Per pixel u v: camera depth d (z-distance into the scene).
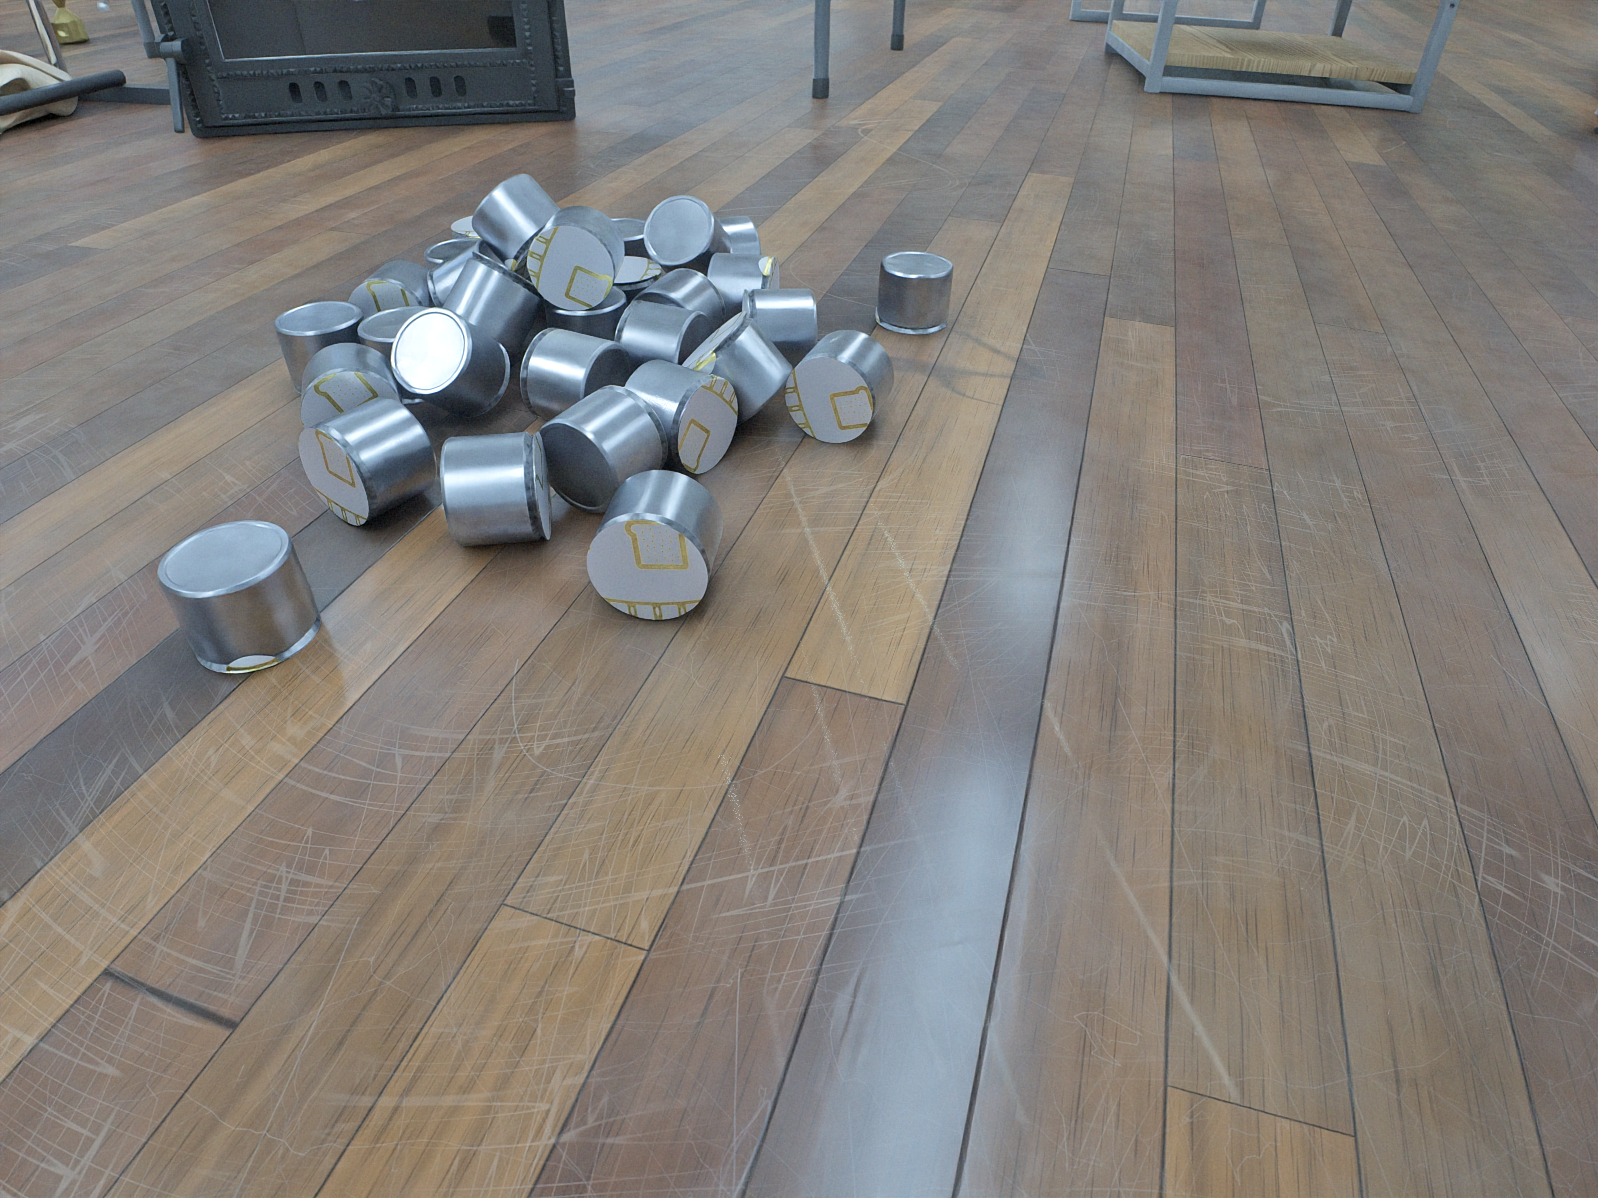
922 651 0.466
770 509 0.562
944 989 0.327
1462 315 0.845
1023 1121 0.292
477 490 0.488
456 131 1.304
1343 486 0.599
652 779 0.399
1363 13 2.977
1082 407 0.675
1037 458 0.616
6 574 0.498
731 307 0.728
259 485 0.573
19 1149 0.274
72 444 0.609
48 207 1.029
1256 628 0.485
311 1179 0.273
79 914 0.339
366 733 0.415
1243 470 0.611
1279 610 0.497
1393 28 2.679
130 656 0.450
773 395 0.605
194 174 1.131
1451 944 0.342
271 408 0.651
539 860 0.366
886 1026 0.317
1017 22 2.359
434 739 0.413
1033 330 0.782
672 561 0.454
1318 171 1.246
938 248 0.939
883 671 0.454
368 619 0.476
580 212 0.656
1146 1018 0.320
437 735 0.415
